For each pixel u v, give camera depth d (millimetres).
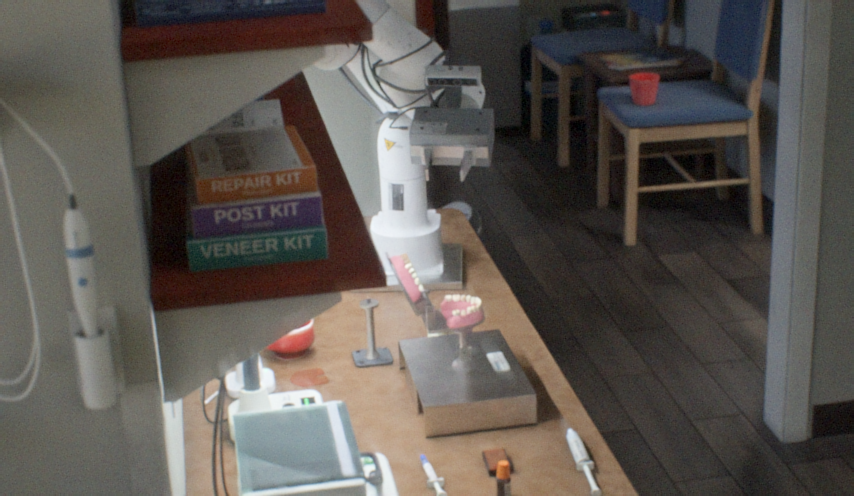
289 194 1541
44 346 1384
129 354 1403
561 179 5814
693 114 4940
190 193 1561
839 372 3652
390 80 2422
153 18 1435
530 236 5206
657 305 4566
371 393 2121
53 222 1342
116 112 1316
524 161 6063
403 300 2450
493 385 2019
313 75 3126
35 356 1347
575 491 1832
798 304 3544
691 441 3720
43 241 1347
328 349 2274
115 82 1306
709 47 5643
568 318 4499
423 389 2016
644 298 4624
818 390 3659
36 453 1422
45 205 1335
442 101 2375
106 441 1432
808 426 3693
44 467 1429
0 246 1341
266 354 2265
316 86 3136
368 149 3209
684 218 5320
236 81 1414
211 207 1516
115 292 1378
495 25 6280
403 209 2495
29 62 1285
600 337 4354
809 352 3600
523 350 2240
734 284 4703
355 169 3220
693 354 4215
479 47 6302
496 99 6402
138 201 1447
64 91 1301
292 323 1517
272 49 1404
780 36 4946
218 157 1582
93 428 1424
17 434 1411
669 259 4937
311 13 1465
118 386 1408
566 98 5876
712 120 4951
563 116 5900
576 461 1890
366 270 1512
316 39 1407
